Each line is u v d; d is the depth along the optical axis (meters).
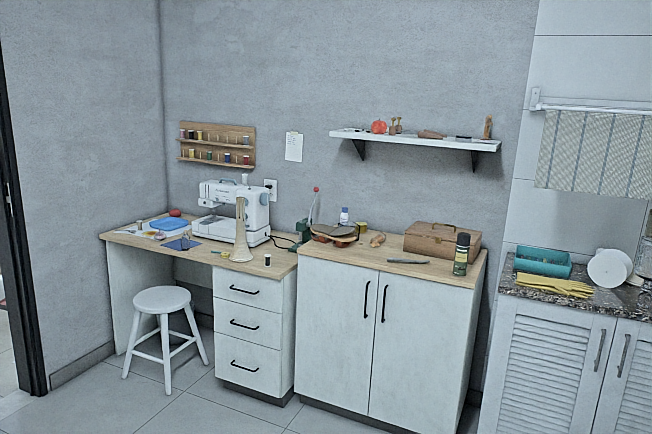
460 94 2.144
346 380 2.219
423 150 2.272
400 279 1.986
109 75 2.475
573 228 2.080
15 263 2.201
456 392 2.000
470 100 2.133
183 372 2.636
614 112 1.551
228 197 2.441
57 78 2.217
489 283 2.289
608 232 2.027
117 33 2.481
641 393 1.712
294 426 2.261
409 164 2.316
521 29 1.985
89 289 2.565
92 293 2.587
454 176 2.240
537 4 1.941
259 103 2.581
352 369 2.191
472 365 2.423
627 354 1.696
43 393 2.389
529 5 1.954
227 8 2.527
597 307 1.687
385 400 2.156
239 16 2.509
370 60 2.277
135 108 2.665
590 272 1.869
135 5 2.559
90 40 2.344
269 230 2.532
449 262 2.061
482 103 2.115
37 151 2.182
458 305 1.908
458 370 1.973
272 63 2.493
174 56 2.739
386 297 2.033
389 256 2.101
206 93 2.707
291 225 2.677
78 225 2.441
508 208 2.173
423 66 2.182
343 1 2.265
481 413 1.982
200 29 2.626
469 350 2.139
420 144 2.051
